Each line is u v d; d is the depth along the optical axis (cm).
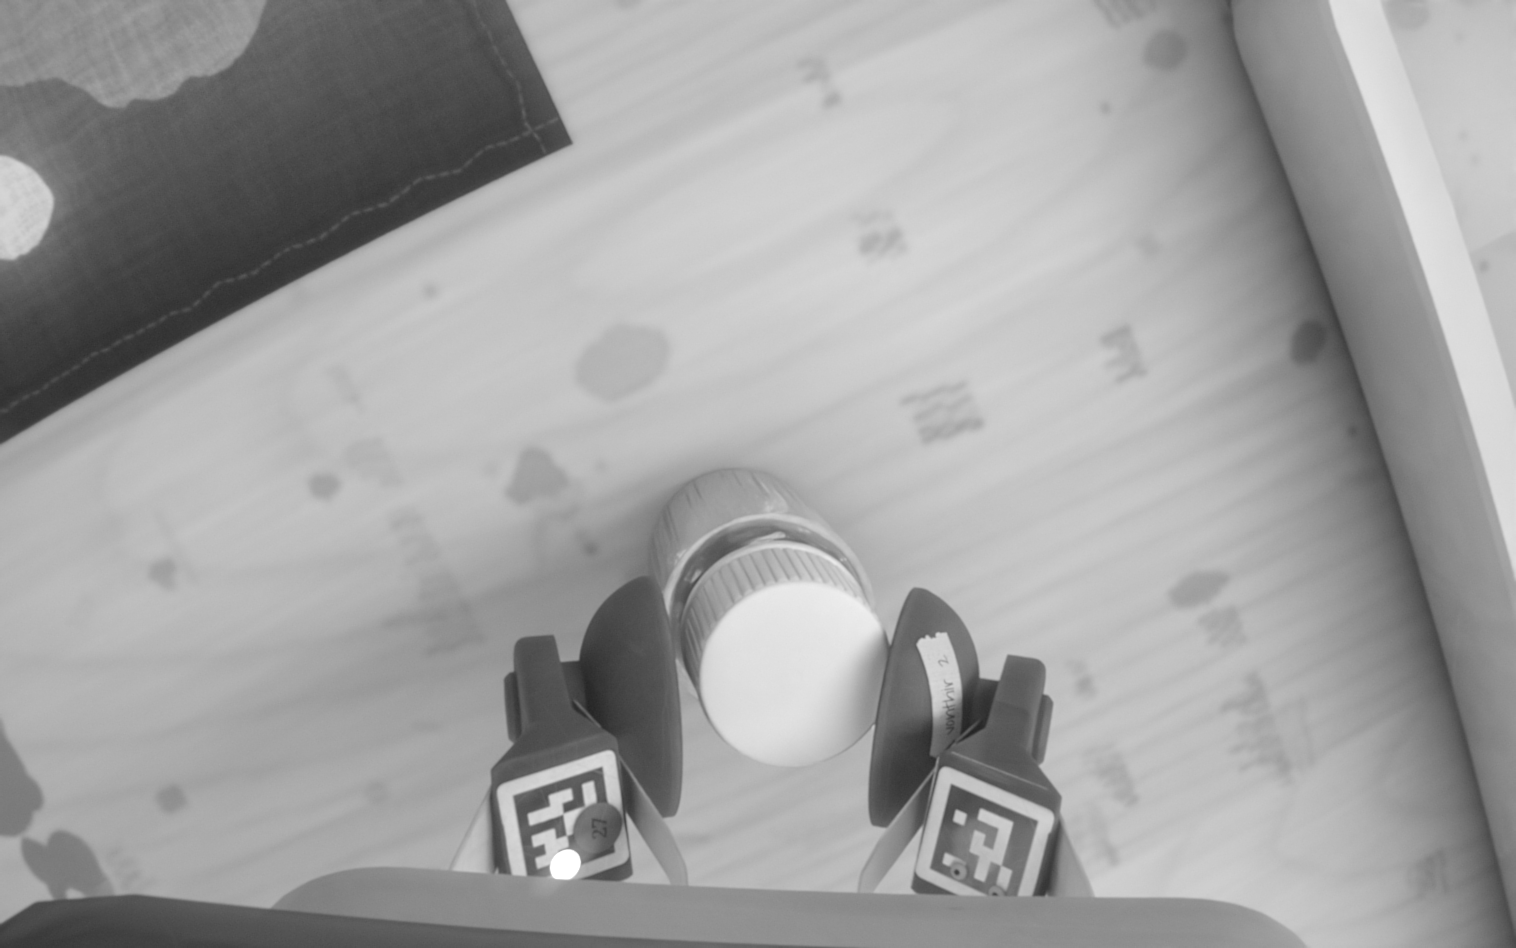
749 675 20.6
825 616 20.5
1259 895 32.9
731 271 28.2
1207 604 31.1
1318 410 30.6
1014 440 29.7
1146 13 28.3
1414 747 32.7
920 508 29.8
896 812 20.7
